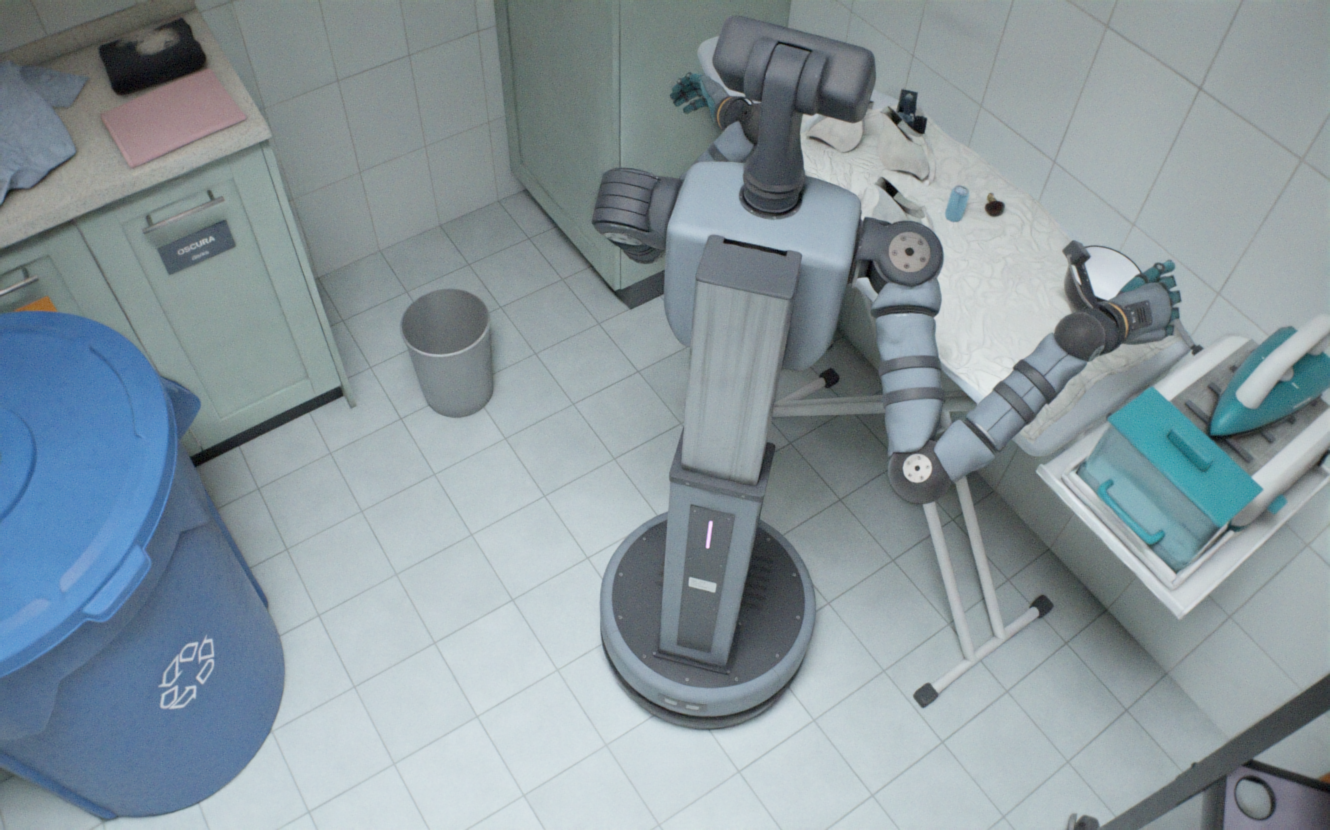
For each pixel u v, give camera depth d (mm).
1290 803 1313
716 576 1613
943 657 2162
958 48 1895
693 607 1724
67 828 1855
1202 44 1441
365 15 2322
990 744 2039
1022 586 2273
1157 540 1278
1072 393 1473
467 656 2136
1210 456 1232
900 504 2404
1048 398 1163
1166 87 1533
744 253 1140
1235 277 1575
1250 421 1287
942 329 1544
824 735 2049
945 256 1645
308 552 2275
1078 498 1407
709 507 1457
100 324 1564
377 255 2871
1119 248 1771
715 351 1204
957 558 2316
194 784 1831
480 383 2457
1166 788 1497
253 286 2085
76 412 1453
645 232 1283
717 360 1216
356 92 2462
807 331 1272
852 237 1200
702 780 1986
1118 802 1960
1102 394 1476
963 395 1857
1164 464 1249
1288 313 1513
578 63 2256
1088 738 2047
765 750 2028
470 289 2796
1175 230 1643
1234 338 1429
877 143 1753
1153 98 1564
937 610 2232
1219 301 1624
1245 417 1280
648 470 2445
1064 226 1866
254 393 2301
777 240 1186
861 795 1972
